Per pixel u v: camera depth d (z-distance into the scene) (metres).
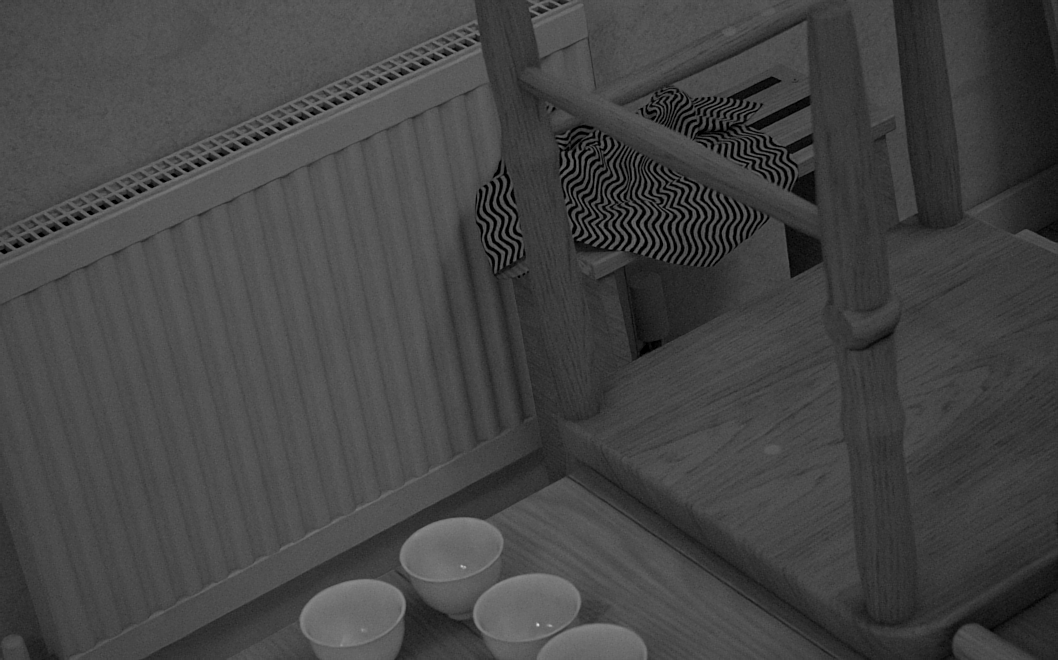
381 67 2.926
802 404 1.937
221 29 2.846
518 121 1.848
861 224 1.562
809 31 1.514
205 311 2.852
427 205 2.970
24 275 2.708
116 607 2.924
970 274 2.050
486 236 2.943
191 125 2.867
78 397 2.798
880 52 3.413
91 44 2.764
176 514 2.923
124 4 2.769
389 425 3.050
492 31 1.816
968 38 3.495
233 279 2.857
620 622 1.806
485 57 1.833
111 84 2.794
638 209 2.894
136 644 2.954
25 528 2.822
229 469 2.943
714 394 1.965
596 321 2.908
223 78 2.869
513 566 1.877
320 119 2.852
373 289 2.973
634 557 1.865
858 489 1.668
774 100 3.091
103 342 2.792
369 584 1.802
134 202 2.757
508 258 2.921
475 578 1.796
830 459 1.875
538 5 2.998
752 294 3.435
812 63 1.521
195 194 2.791
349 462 3.043
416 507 3.115
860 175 1.548
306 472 3.006
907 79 2.057
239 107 2.894
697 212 2.901
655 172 2.975
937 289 2.039
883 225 1.577
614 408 1.970
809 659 1.744
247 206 2.834
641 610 1.814
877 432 1.635
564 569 1.865
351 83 2.904
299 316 2.924
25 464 2.790
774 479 1.865
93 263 2.756
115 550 2.894
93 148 2.809
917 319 2.008
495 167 3.006
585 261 2.853
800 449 1.891
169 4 2.800
